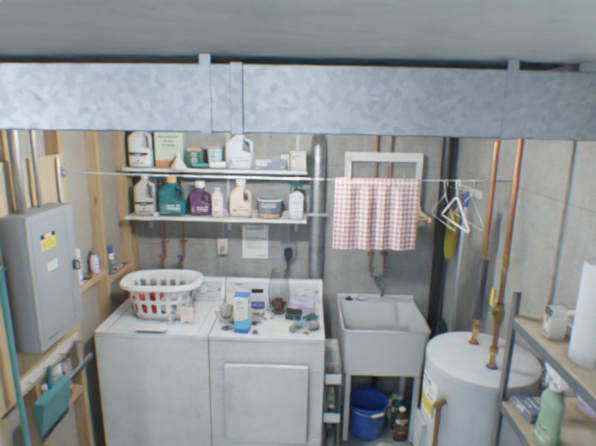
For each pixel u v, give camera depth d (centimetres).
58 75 101.4
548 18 59.8
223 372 262.1
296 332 262.8
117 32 75.7
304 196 319.4
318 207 309.9
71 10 60.5
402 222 221.1
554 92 99.4
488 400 165.2
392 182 217.9
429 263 328.2
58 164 215.0
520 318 145.6
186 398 266.3
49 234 192.0
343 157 312.4
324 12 60.2
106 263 277.4
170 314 267.9
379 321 328.0
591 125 100.8
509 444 169.6
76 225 253.8
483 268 185.2
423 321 295.1
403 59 101.9
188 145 313.3
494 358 173.4
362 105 101.2
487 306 250.1
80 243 258.8
